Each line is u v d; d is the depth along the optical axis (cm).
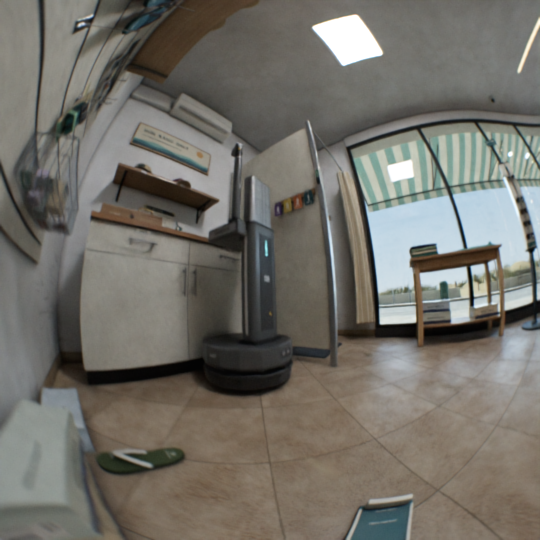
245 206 106.8
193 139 178.5
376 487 19.0
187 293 111.1
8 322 14.6
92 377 63.1
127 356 76.9
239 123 214.4
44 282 52.0
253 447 42.8
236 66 126.6
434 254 118.2
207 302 120.6
